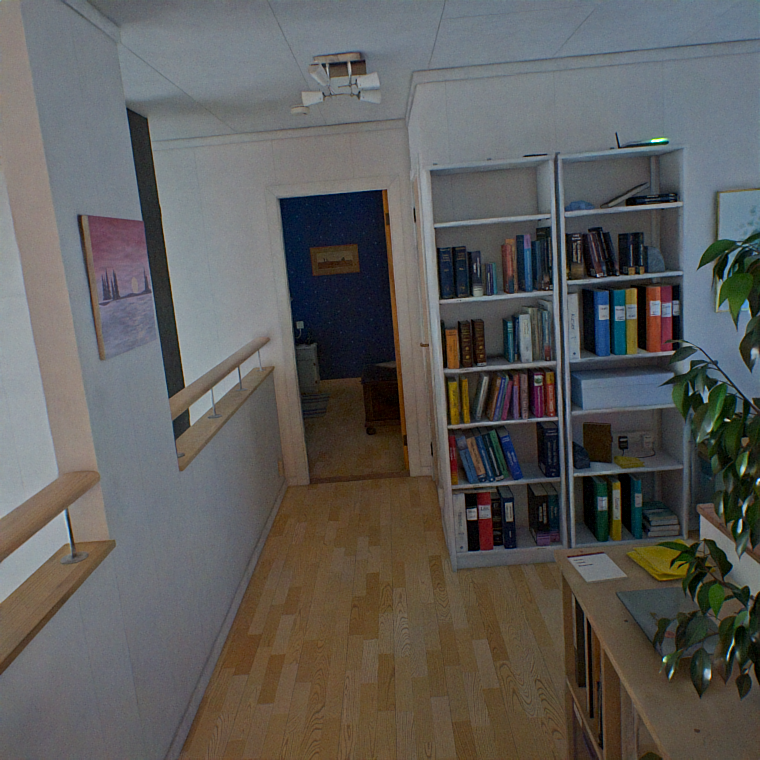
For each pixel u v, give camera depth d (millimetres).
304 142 4562
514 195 3421
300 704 2573
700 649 895
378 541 3937
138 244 2320
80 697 1731
